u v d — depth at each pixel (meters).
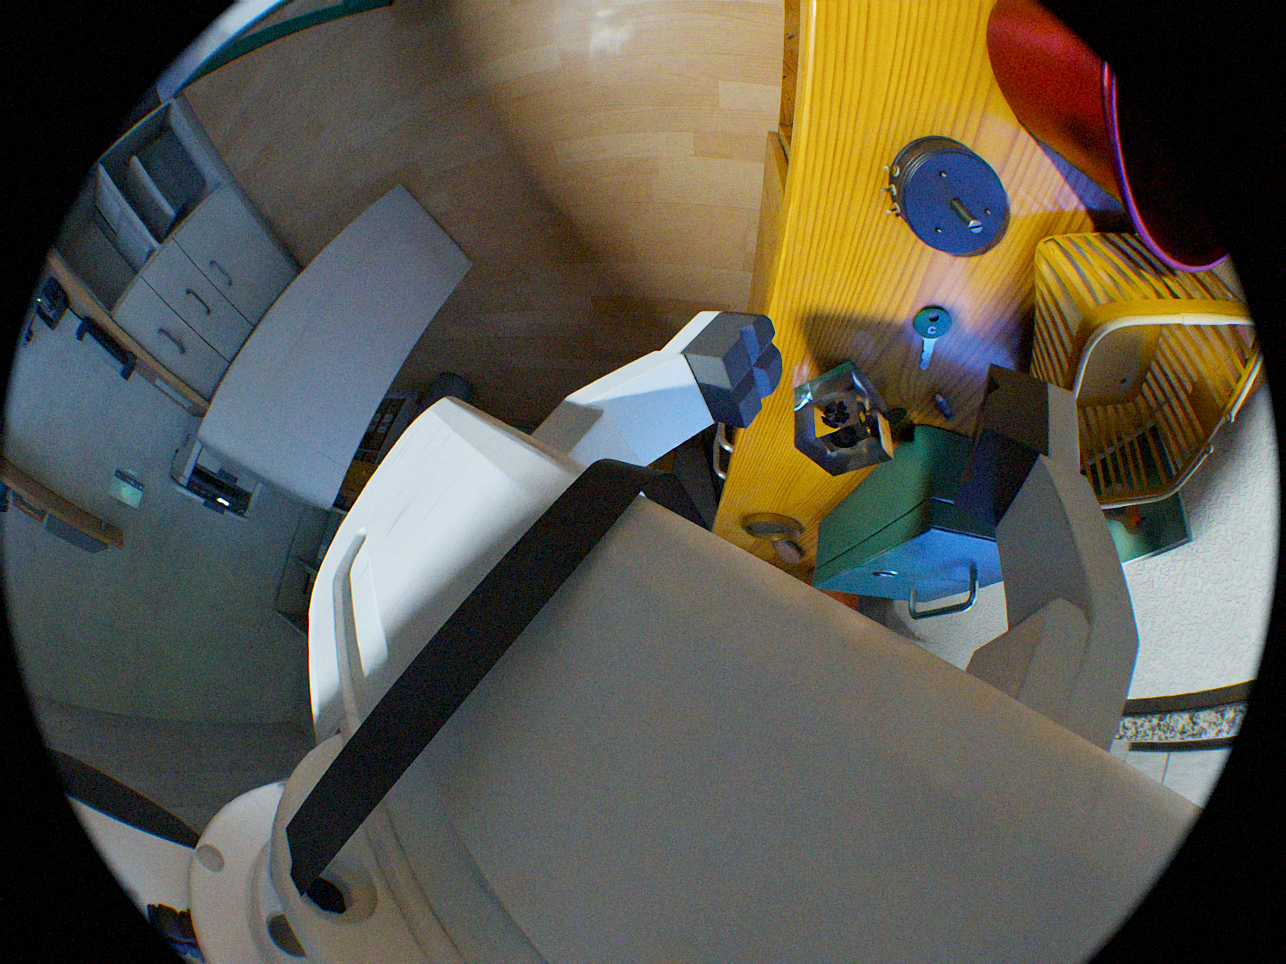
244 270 0.604
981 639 0.385
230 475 0.817
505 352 1.386
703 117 0.461
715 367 0.059
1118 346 0.067
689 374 0.065
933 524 0.192
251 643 1.188
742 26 0.237
